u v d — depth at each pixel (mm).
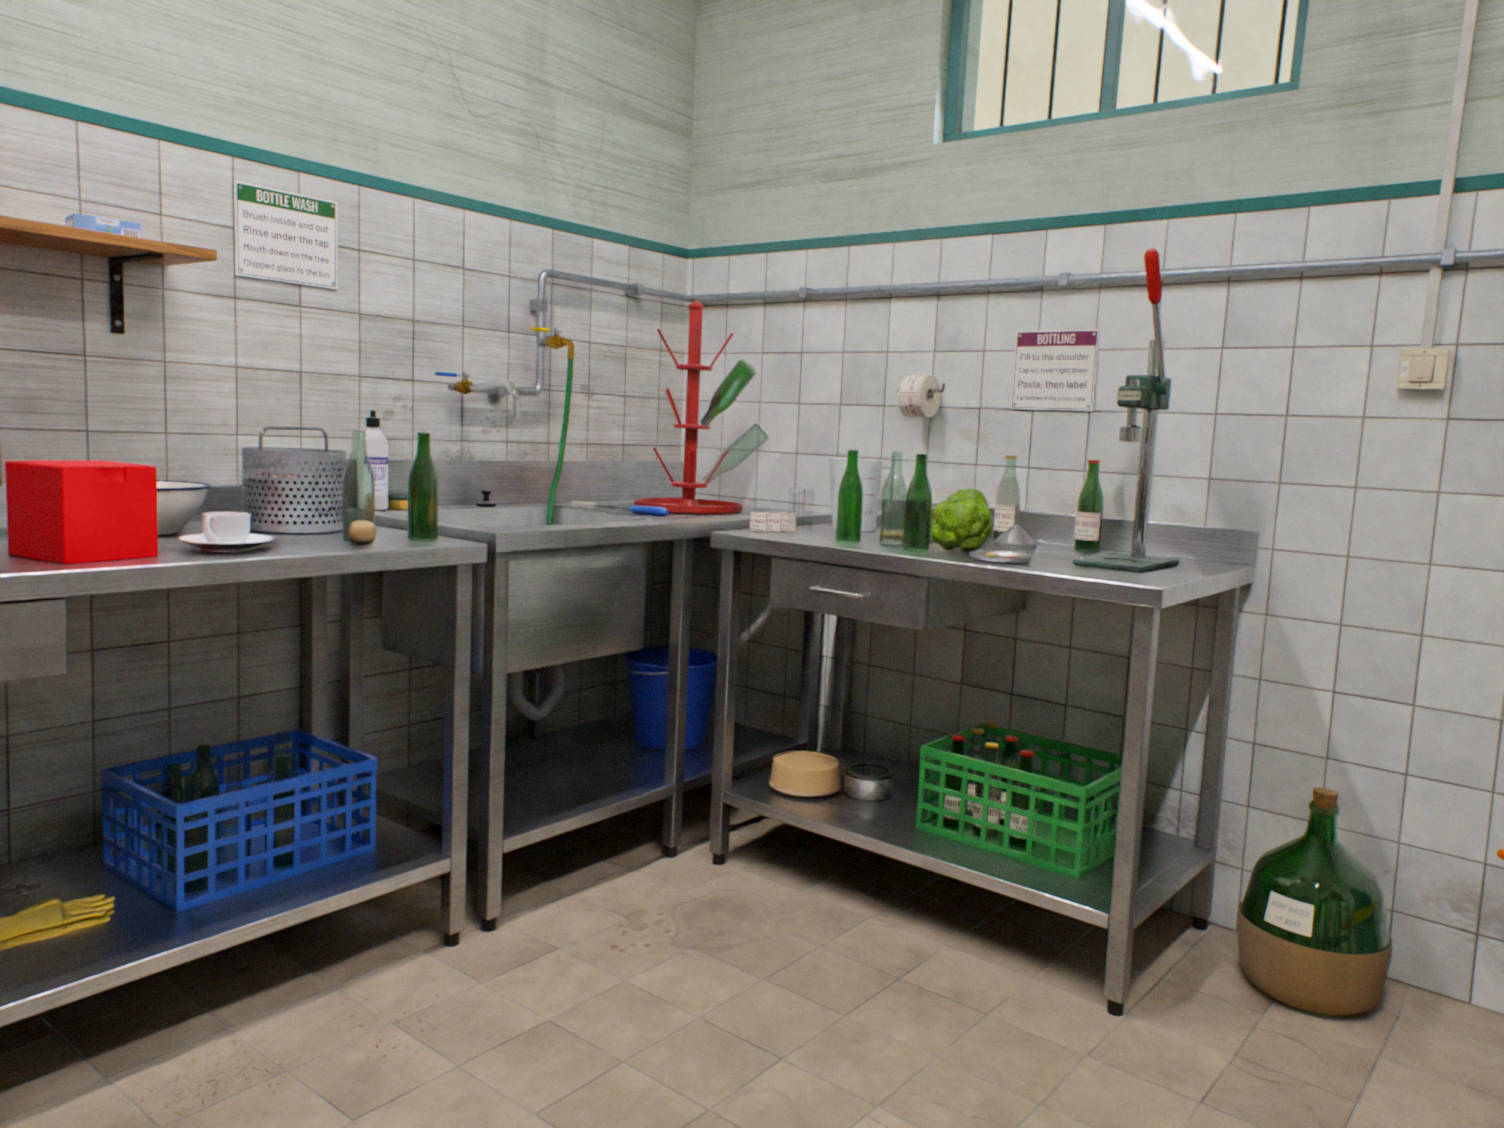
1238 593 2532
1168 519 2663
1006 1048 2072
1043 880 2350
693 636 3653
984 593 2619
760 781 2910
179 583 1815
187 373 2406
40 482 1754
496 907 2436
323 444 2663
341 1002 2129
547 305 3077
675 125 3472
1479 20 2242
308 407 2624
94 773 2350
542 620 2539
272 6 2475
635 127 3342
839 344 3223
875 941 2472
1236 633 2582
